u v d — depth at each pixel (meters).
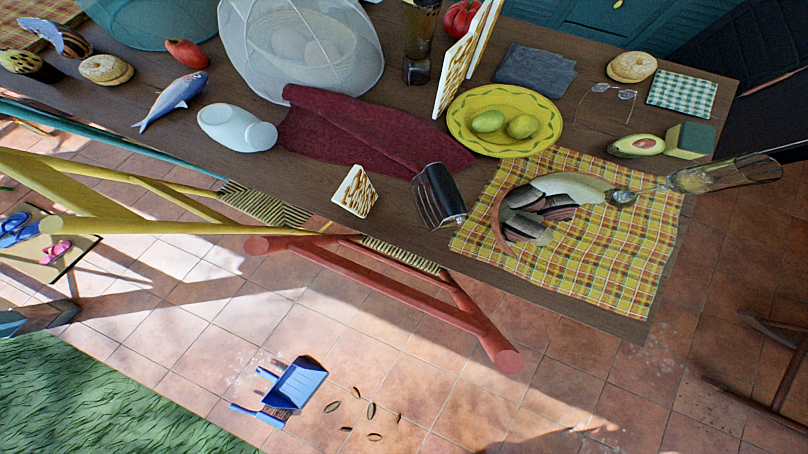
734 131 0.769
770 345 0.991
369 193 0.339
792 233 1.131
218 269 1.086
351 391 0.935
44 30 0.448
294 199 0.405
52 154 1.265
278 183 0.414
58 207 1.176
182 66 0.493
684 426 0.909
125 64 0.468
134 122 0.452
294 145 0.432
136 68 0.491
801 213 1.161
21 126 1.317
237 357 0.980
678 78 0.472
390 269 1.085
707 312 1.029
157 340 1.000
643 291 0.359
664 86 0.466
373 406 0.924
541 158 0.427
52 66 0.468
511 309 1.033
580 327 1.012
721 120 0.451
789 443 0.893
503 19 0.532
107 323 1.020
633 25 0.988
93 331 1.010
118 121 0.453
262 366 0.971
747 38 0.647
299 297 1.050
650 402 0.932
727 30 0.697
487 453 0.886
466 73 0.486
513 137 0.426
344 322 1.019
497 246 0.380
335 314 1.029
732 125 0.741
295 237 0.294
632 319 0.349
